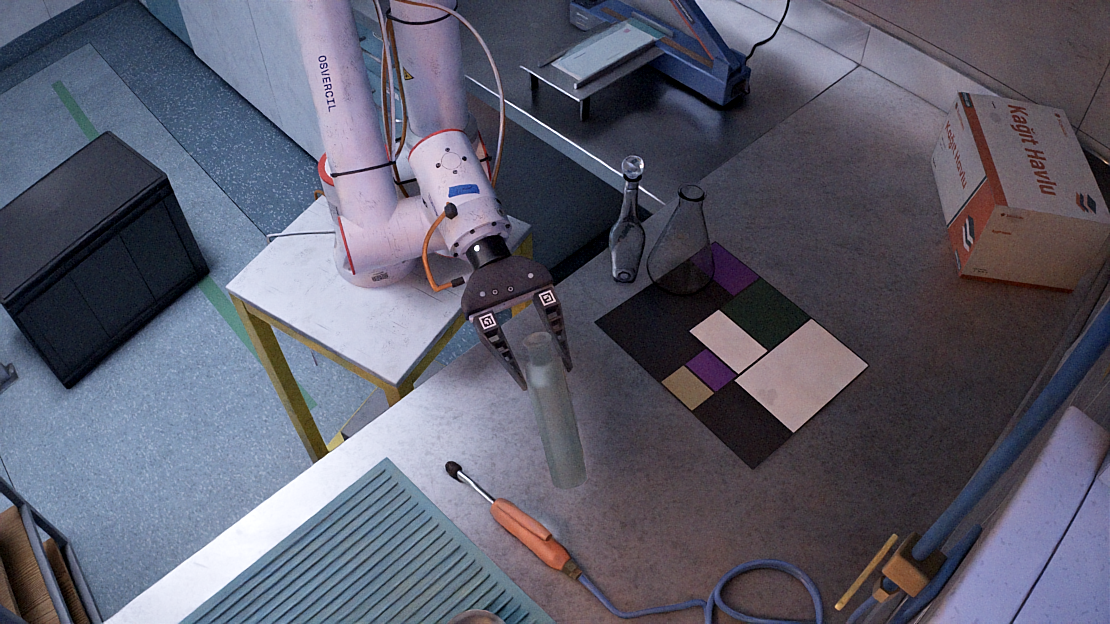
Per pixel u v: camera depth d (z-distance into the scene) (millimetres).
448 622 877
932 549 597
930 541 589
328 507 1018
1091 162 1324
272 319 1332
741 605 935
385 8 1778
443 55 1091
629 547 986
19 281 1922
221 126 2965
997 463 490
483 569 967
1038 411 441
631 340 1179
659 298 1227
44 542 1837
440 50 1082
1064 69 1280
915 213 1345
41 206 2104
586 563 974
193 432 2126
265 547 986
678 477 1045
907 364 1149
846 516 1003
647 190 1379
